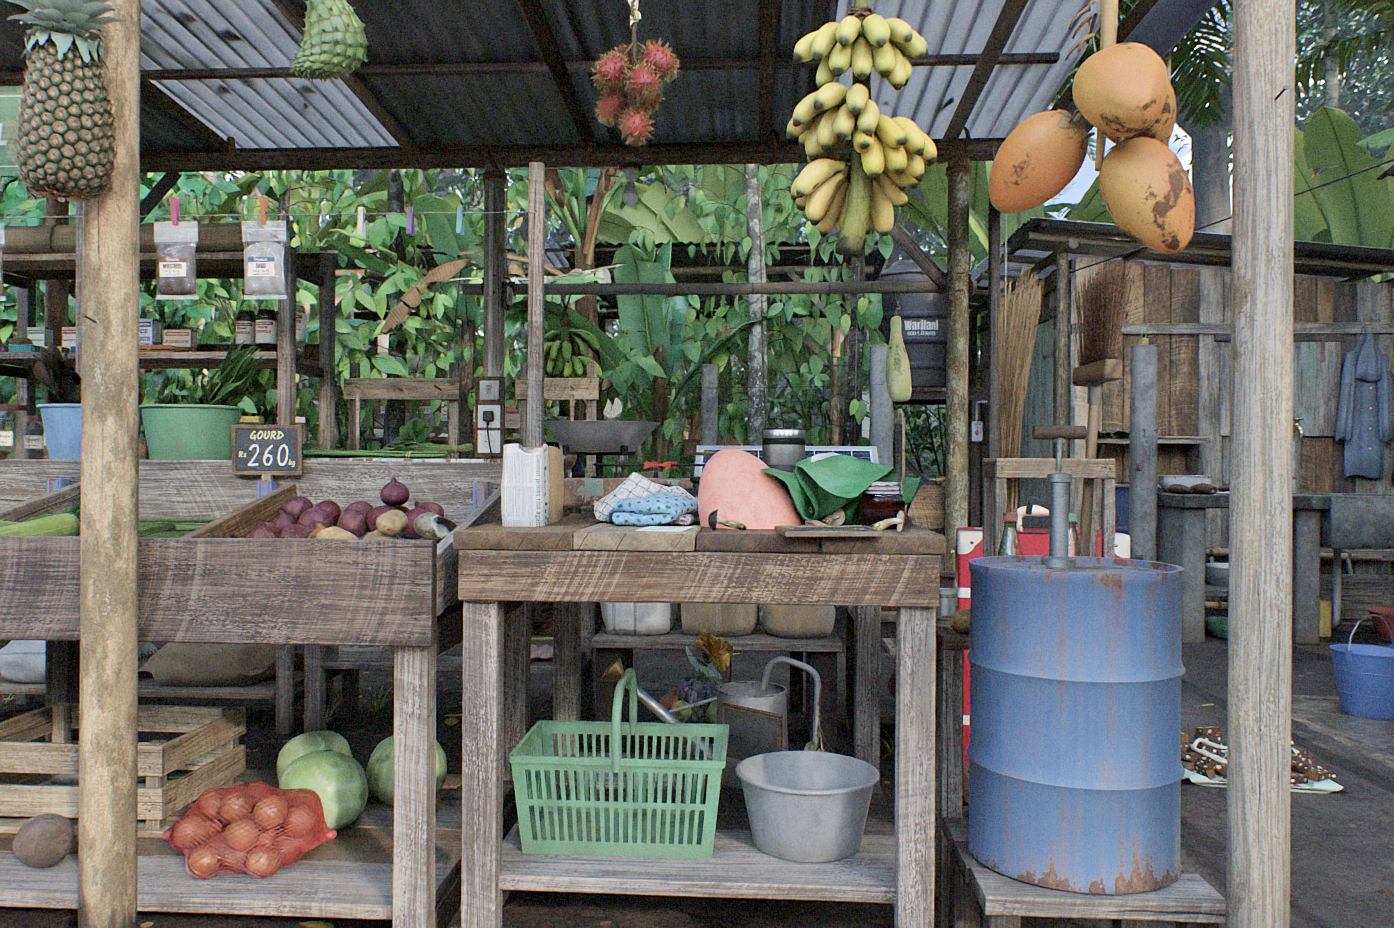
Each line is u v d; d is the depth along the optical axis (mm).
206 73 3595
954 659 2045
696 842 1878
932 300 9245
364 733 3653
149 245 3698
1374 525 5500
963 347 3923
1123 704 1665
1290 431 1527
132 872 1672
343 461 2243
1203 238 6875
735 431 6206
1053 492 1913
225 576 1709
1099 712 1665
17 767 2079
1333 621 5937
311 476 2246
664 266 6412
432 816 1756
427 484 2229
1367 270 7303
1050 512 1918
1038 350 7940
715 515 1710
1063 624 1679
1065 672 1677
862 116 1505
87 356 1640
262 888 1824
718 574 1659
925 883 1657
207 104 3904
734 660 5046
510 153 4039
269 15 3248
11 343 3811
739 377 16187
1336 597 5922
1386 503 5496
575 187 6094
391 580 1691
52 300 4159
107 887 1641
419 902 1722
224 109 3977
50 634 1729
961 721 2044
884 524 1716
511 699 2451
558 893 2307
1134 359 5915
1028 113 3931
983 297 9894
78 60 1535
